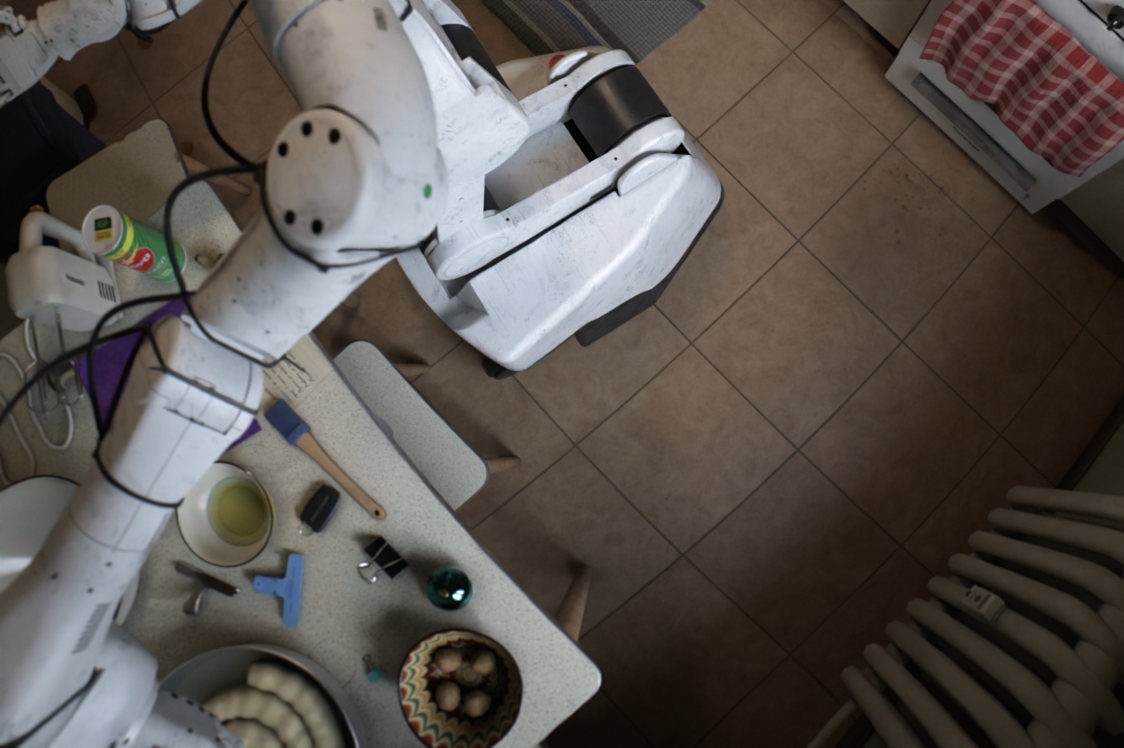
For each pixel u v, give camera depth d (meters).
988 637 1.115
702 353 1.687
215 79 1.994
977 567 1.171
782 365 1.670
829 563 1.451
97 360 0.962
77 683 0.499
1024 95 1.404
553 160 1.527
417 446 1.196
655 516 1.515
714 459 1.574
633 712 1.301
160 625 0.804
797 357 1.677
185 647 0.794
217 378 0.575
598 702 1.312
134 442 0.528
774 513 1.512
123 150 1.432
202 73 2.001
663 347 1.694
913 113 1.946
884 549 1.459
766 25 2.064
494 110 0.943
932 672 0.995
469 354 1.684
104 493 0.517
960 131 1.810
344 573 0.850
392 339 1.696
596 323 1.559
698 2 2.089
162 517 0.540
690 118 1.948
